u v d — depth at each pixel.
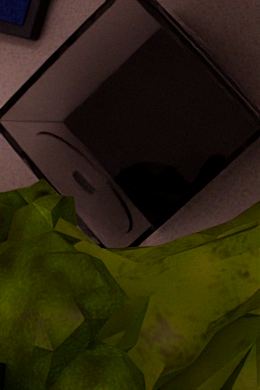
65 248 0.112
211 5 0.305
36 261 0.108
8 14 0.321
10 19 0.321
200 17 0.307
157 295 0.119
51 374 0.101
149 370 0.112
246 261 0.126
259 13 0.299
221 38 0.305
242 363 0.133
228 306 0.122
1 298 0.105
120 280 0.122
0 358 0.102
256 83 0.303
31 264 0.108
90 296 0.103
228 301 0.123
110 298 0.104
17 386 0.102
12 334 0.102
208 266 0.123
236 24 0.303
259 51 0.301
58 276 0.104
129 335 0.116
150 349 0.115
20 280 0.106
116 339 0.116
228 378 0.135
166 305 0.119
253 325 0.137
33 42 0.331
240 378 0.129
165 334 0.116
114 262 0.124
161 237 0.322
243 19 0.302
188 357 0.119
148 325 0.116
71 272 0.105
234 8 0.302
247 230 0.132
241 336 0.138
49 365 0.101
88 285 0.104
